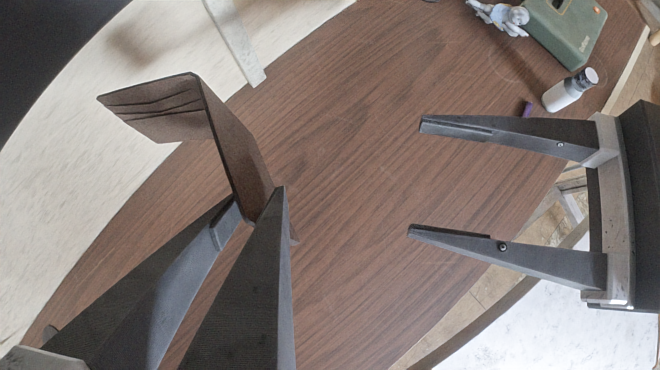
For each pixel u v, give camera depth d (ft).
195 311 1.160
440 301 1.167
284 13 1.088
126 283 0.183
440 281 1.179
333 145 1.257
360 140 1.260
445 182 1.236
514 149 1.257
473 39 1.338
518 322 1.444
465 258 1.191
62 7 0.261
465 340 1.466
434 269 1.186
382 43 1.328
